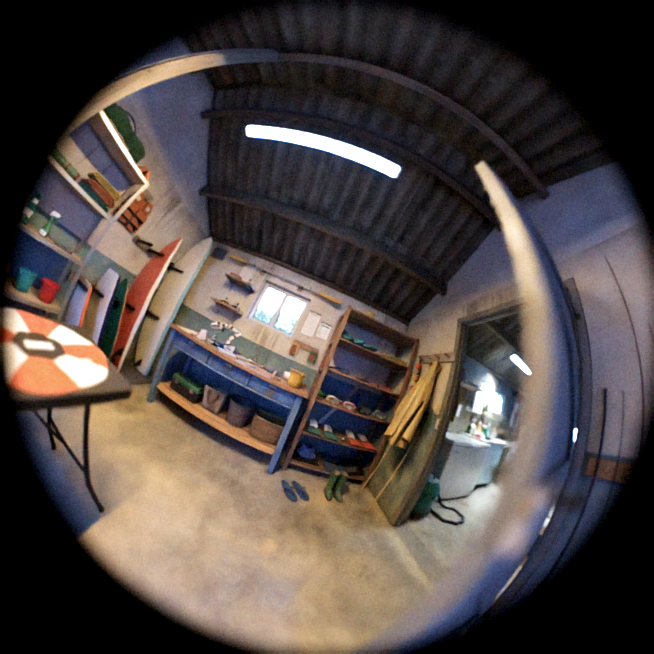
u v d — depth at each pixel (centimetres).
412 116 72.7
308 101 74.5
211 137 99.0
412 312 230.4
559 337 14.1
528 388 12.9
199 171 122.9
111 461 31.1
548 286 16.3
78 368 17.6
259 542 45.6
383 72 35.5
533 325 14.7
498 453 165.7
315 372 199.2
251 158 122.1
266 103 76.2
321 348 206.9
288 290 218.3
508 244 93.6
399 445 113.1
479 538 7.0
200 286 190.9
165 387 118.8
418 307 220.3
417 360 182.3
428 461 101.2
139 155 42.7
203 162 118.8
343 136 100.2
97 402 19.6
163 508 33.7
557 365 11.7
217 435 131.2
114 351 92.3
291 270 221.4
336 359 207.6
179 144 76.3
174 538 23.2
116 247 76.8
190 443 96.6
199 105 57.8
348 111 80.5
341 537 65.8
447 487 126.5
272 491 94.2
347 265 202.0
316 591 24.1
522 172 53.4
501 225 98.8
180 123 59.1
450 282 170.9
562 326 22.8
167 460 65.0
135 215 78.9
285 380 161.2
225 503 62.5
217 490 69.2
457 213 123.5
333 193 144.7
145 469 46.1
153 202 93.7
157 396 120.3
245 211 172.8
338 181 134.5
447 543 56.5
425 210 132.8
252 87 59.5
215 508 54.7
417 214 139.5
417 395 126.4
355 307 227.5
